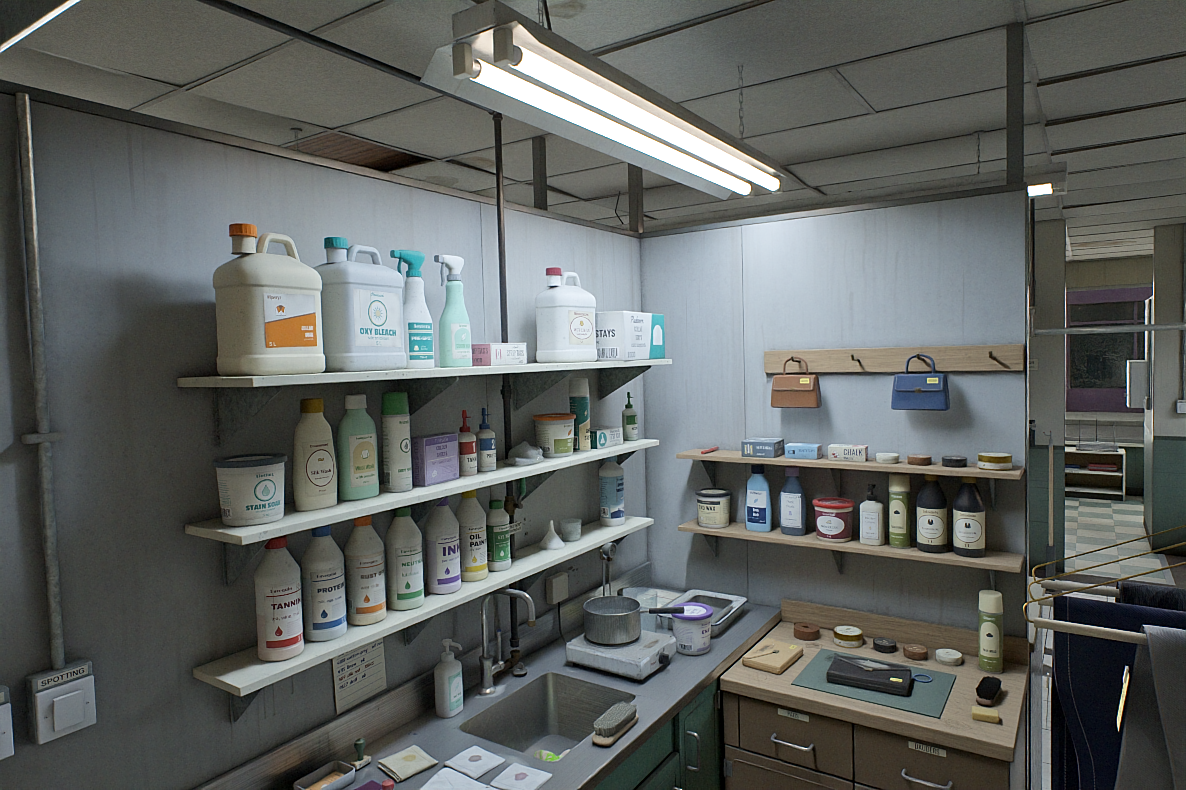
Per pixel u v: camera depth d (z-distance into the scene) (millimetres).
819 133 3292
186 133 1461
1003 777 1822
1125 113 3070
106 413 1345
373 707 1827
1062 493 5867
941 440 2366
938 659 2288
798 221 2584
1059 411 5848
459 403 2100
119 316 1363
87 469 1320
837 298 2524
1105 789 847
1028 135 3399
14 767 1232
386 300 1643
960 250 2306
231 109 2762
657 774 1920
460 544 1985
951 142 3495
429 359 1795
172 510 1443
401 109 2816
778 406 2559
